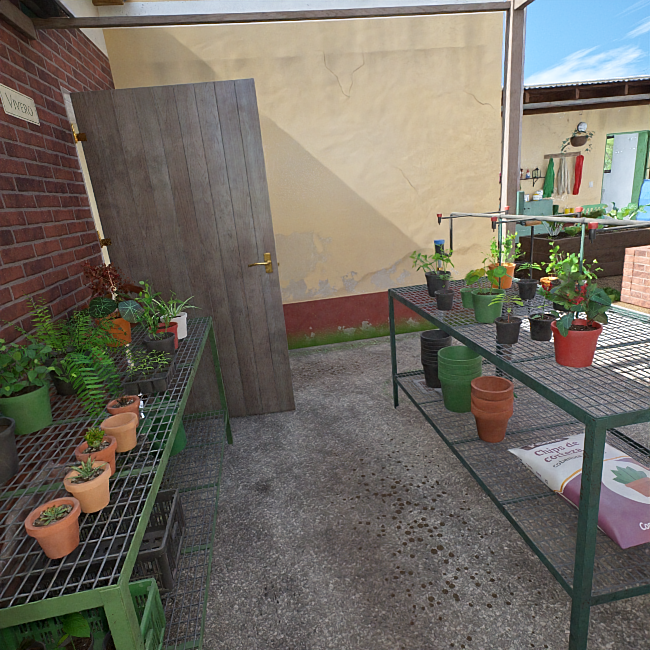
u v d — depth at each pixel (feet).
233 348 9.297
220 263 8.779
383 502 6.682
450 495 6.704
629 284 15.101
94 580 2.457
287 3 11.312
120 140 8.046
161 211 8.433
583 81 29.762
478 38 12.296
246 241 8.690
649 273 14.286
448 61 12.325
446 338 8.104
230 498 7.112
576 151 31.033
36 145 6.494
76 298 7.110
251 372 9.475
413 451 7.897
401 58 12.102
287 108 11.962
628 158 33.799
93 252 8.122
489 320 6.102
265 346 9.329
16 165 5.849
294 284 13.292
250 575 5.620
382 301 13.871
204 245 8.661
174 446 7.001
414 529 6.109
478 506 6.427
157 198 8.363
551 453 5.645
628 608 4.776
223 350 9.296
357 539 6.029
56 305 6.400
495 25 12.280
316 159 12.437
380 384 10.733
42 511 2.681
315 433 8.802
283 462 7.939
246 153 8.237
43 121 6.841
